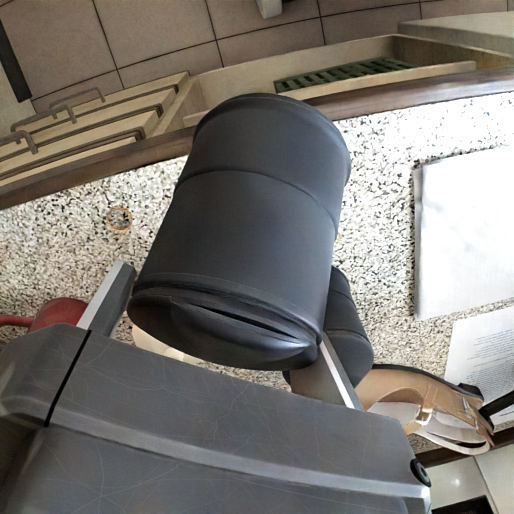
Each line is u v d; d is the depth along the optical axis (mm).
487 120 273
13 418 59
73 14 922
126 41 980
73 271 340
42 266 335
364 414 95
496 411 530
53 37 952
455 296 371
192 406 74
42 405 60
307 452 76
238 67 922
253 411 80
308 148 141
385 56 912
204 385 81
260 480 68
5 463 66
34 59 982
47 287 350
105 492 54
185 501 58
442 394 432
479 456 561
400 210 319
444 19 806
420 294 365
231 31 984
